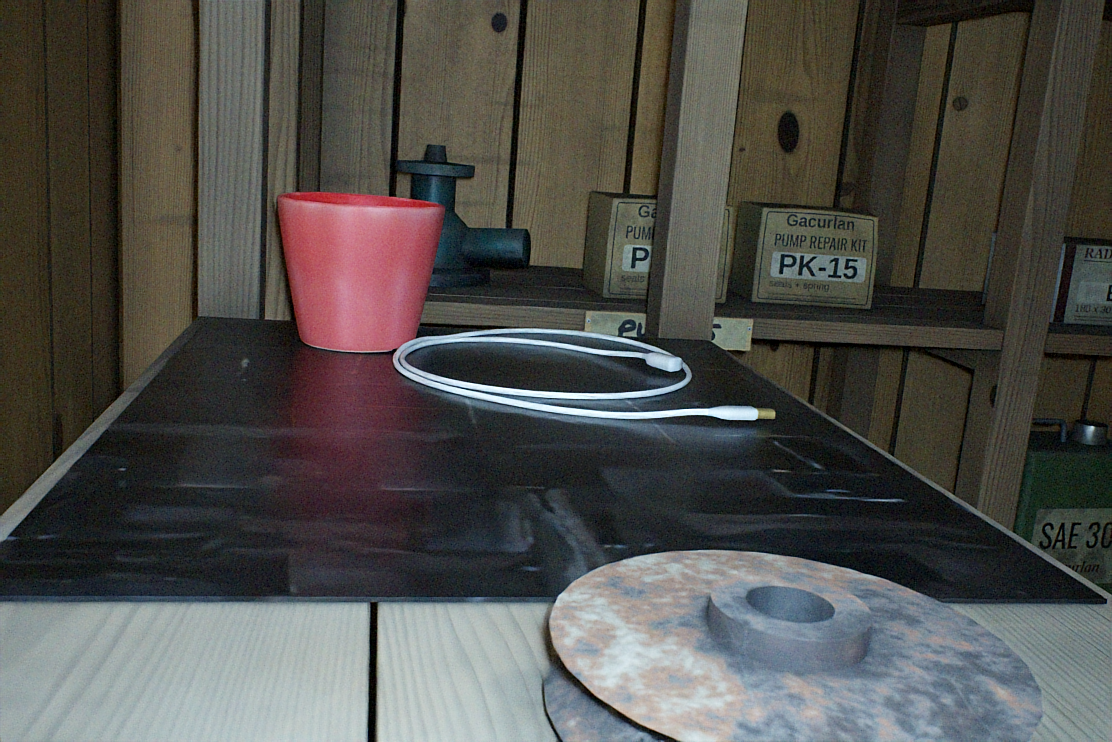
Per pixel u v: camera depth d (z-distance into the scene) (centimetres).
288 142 88.8
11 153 80.3
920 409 148.3
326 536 37.4
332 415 53.1
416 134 129.1
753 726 22.4
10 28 79.0
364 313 67.3
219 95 75.4
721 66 80.8
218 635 30.1
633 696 23.3
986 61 138.8
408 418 53.7
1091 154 144.1
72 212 97.0
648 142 134.0
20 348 84.2
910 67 130.6
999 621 35.2
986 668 25.9
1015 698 24.5
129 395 54.8
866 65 136.4
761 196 137.9
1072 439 125.3
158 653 28.8
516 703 27.7
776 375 143.7
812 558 38.9
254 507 39.6
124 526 36.8
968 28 137.5
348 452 47.3
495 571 35.5
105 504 38.7
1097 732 28.5
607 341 79.6
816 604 27.2
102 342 109.8
